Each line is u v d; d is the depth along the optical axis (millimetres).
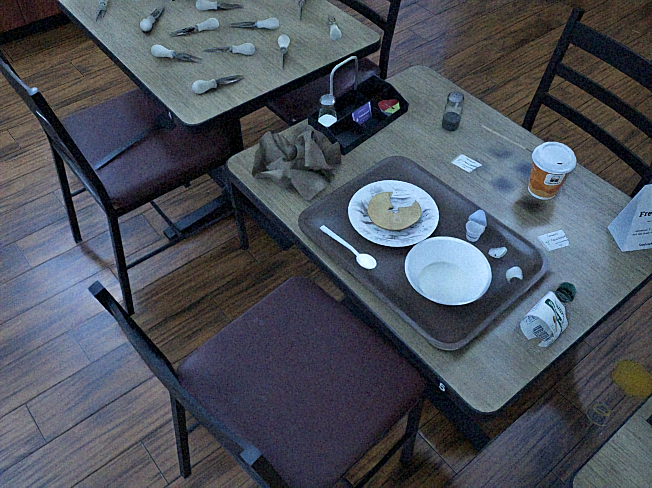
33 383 1795
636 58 1470
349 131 1389
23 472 1629
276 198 1258
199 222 2165
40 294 1997
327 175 1282
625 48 1484
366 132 1358
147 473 1631
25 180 2334
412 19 3103
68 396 1770
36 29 2975
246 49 1563
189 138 1767
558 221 1226
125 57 1574
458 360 1023
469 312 1081
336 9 1737
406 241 1166
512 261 1155
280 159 1263
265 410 1236
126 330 965
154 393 1778
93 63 2829
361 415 1231
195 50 1598
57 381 1799
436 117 1431
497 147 1366
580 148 2485
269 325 1365
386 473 1638
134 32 1650
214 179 2310
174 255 2107
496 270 1141
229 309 1968
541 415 1748
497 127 1411
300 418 1228
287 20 1697
